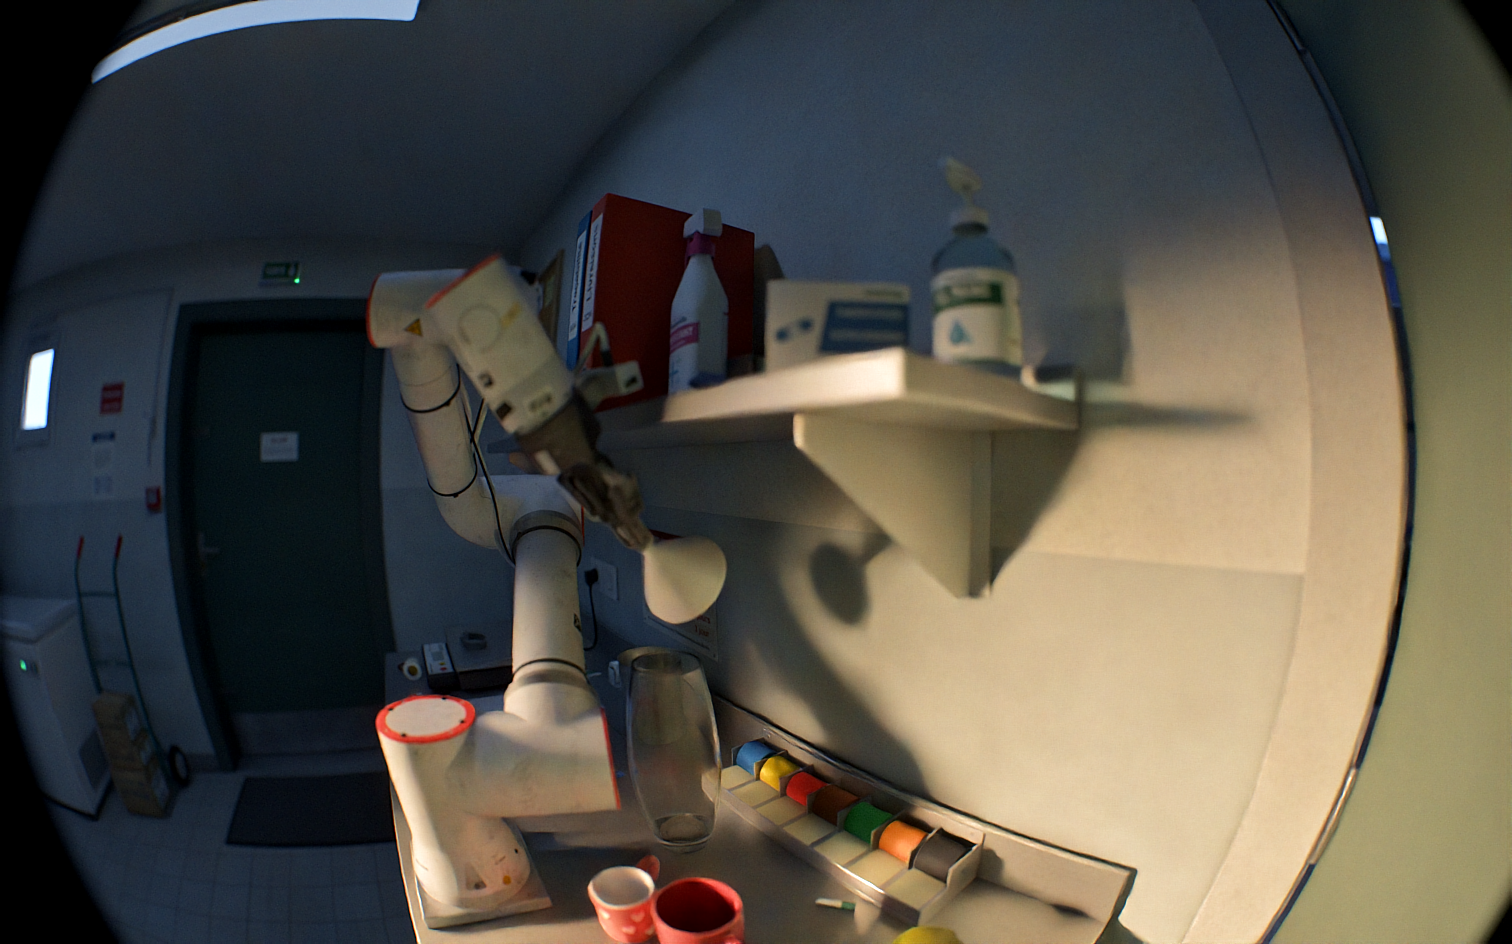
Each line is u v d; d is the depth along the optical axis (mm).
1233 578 342
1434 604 148
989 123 484
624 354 637
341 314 1631
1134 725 402
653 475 1064
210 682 1150
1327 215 233
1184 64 302
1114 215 400
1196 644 364
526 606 590
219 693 1221
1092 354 436
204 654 1154
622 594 1214
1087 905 391
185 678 1016
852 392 286
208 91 357
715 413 385
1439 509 154
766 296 782
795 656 757
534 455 435
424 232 1797
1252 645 323
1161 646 390
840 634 688
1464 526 115
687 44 1003
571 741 455
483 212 1758
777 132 754
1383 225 188
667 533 1024
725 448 869
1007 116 466
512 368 386
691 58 983
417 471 1963
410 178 1344
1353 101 147
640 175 1144
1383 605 221
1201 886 314
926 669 587
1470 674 81
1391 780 143
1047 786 465
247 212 1034
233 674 1317
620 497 454
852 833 571
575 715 487
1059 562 469
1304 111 216
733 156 846
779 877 523
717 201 882
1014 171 472
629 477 459
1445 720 96
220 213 920
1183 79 309
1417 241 134
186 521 1142
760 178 788
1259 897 252
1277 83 227
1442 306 122
